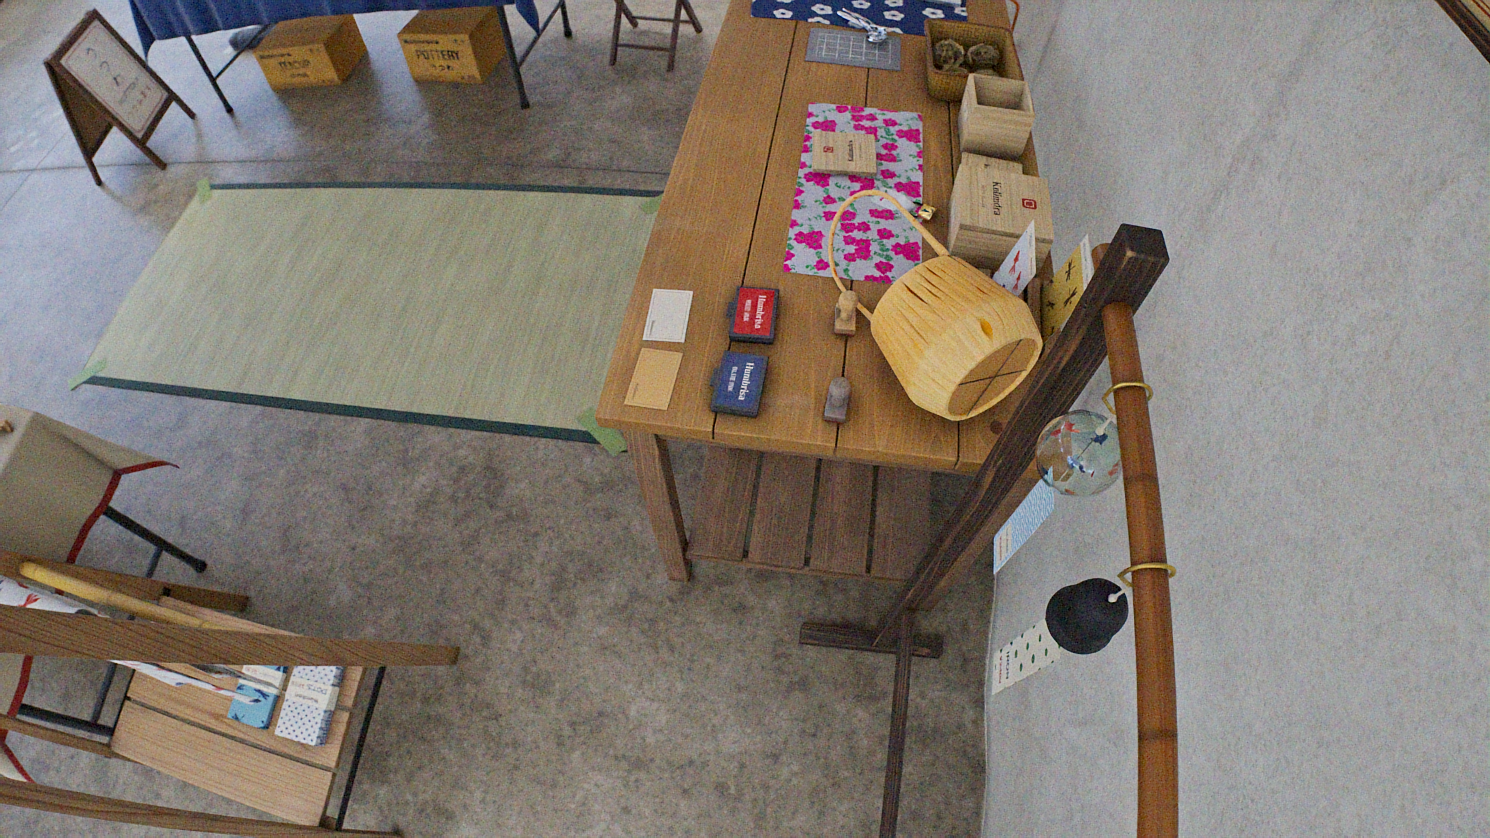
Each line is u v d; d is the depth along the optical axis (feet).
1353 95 1.767
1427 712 1.326
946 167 3.898
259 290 6.609
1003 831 3.926
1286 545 2.003
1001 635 4.716
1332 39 1.826
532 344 6.235
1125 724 2.830
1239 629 2.177
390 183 7.357
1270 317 2.257
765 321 3.261
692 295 3.407
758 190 3.777
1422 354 1.520
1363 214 1.768
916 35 4.626
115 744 3.509
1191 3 2.847
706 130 4.041
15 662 3.074
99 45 6.717
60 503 3.424
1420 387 1.517
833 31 4.612
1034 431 2.202
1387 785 1.395
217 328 6.372
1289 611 1.930
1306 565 1.884
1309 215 2.032
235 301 6.544
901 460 3.039
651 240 3.589
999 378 2.871
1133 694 2.813
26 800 1.582
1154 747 1.142
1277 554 2.045
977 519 2.817
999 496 2.619
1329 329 1.926
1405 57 1.526
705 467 4.930
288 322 6.391
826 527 4.712
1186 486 2.733
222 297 6.577
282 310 6.471
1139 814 1.107
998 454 2.425
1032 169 3.914
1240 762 2.017
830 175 3.840
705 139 3.998
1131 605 2.999
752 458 4.966
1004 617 4.745
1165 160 3.105
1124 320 1.619
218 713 3.672
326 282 6.641
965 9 4.843
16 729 2.815
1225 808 2.021
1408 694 1.401
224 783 3.463
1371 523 1.648
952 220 3.510
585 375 6.072
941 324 2.665
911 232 3.626
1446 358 1.433
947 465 3.023
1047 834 3.334
